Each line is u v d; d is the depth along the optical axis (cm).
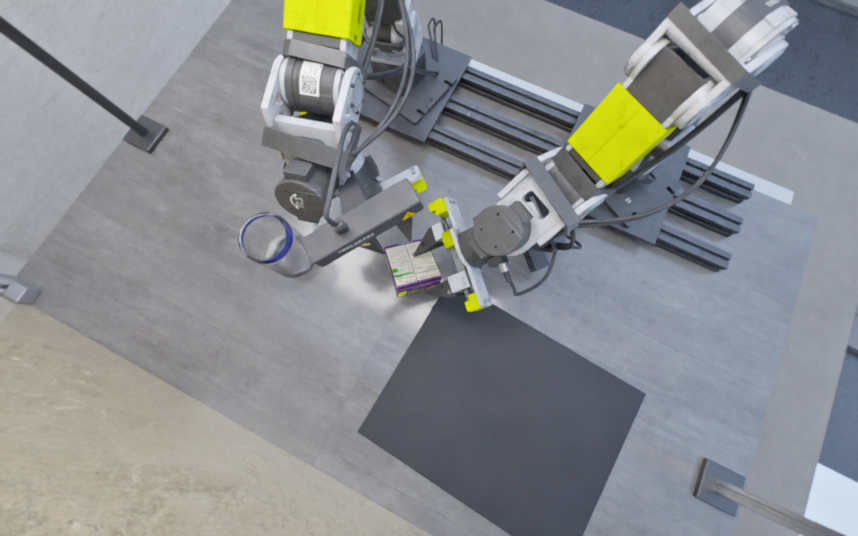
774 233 69.6
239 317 66.3
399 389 62.9
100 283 67.9
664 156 43.4
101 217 71.0
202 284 67.8
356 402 62.8
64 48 94.2
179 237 70.0
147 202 71.7
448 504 59.1
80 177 110.9
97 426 43.3
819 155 175.7
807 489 142.3
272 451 58.8
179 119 76.0
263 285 67.7
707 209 67.7
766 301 66.6
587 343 65.0
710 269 67.6
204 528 36.4
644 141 37.8
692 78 33.4
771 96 183.5
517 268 68.2
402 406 62.3
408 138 74.7
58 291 67.6
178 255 69.1
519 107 74.9
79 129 105.2
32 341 54.8
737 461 60.4
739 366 63.9
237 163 73.6
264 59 79.4
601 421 61.6
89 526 30.5
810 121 180.1
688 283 67.4
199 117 76.1
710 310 66.2
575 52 190.2
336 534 46.1
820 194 171.0
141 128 72.3
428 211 71.0
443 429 61.4
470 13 196.4
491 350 64.4
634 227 66.2
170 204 71.6
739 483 58.6
